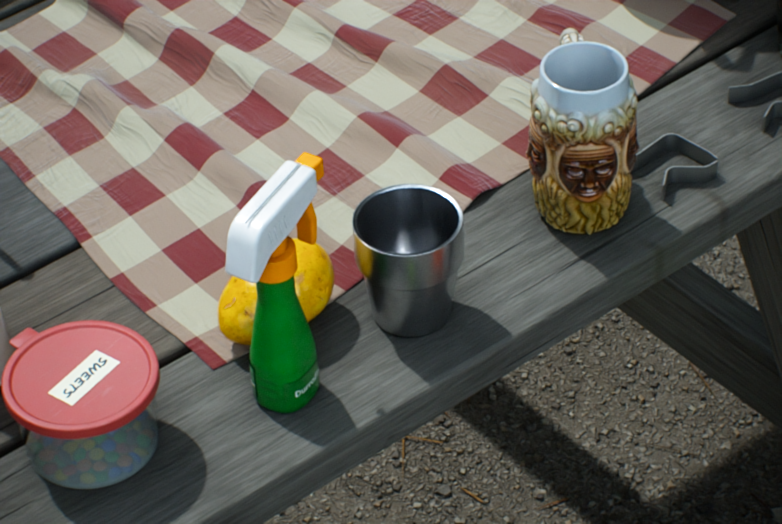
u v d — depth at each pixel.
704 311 2.143
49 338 1.547
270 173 1.771
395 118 1.815
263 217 1.457
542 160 1.662
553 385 2.632
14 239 1.729
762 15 1.904
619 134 1.632
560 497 2.494
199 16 1.940
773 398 2.117
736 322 2.122
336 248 1.701
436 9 1.932
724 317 2.128
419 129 1.806
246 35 1.916
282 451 1.547
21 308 1.669
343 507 2.503
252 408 1.579
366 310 1.650
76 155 1.803
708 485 2.502
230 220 1.733
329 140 1.799
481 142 1.791
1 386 1.608
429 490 2.514
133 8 1.913
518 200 1.736
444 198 1.603
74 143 1.815
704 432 2.564
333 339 1.628
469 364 1.606
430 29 1.910
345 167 1.775
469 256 1.690
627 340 2.683
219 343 1.629
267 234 1.458
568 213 1.682
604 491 2.503
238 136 1.811
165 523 1.502
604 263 1.677
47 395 1.504
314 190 1.496
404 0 1.944
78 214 1.746
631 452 2.546
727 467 2.521
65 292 1.681
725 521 2.461
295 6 1.914
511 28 1.905
